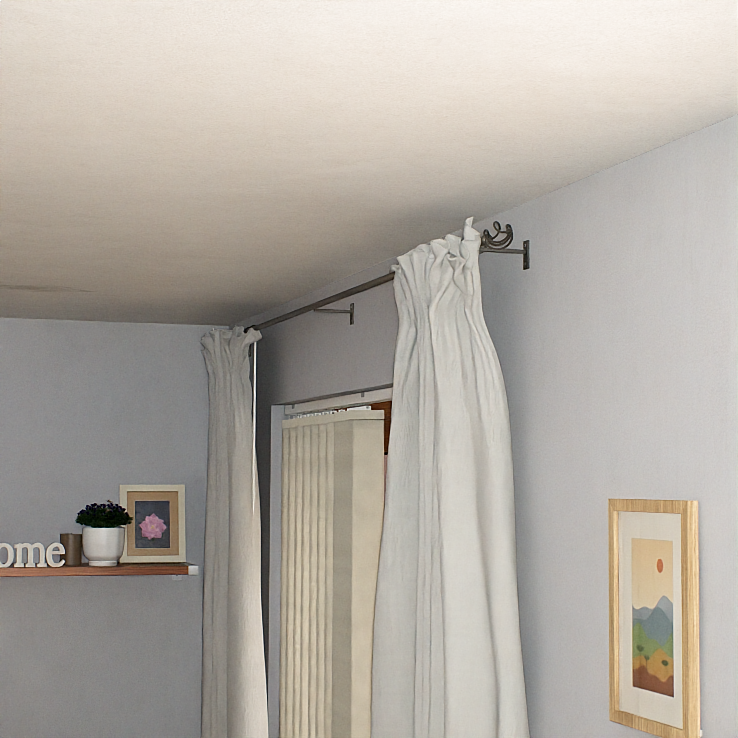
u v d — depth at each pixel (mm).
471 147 2510
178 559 5180
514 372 3025
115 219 3222
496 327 3118
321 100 2207
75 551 5040
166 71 2056
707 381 2331
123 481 5270
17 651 5127
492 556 2874
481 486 2916
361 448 4107
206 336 4874
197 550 5333
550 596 2839
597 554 2663
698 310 2362
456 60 1993
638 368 2540
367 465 4101
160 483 5308
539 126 2359
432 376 3055
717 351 2306
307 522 4544
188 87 2138
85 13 1803
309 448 4559
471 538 2930
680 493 2399
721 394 2292
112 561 5035
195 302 4708
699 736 2306
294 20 1825
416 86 2125
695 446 2359
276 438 4826
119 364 5291
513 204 3020
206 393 5378
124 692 5226
